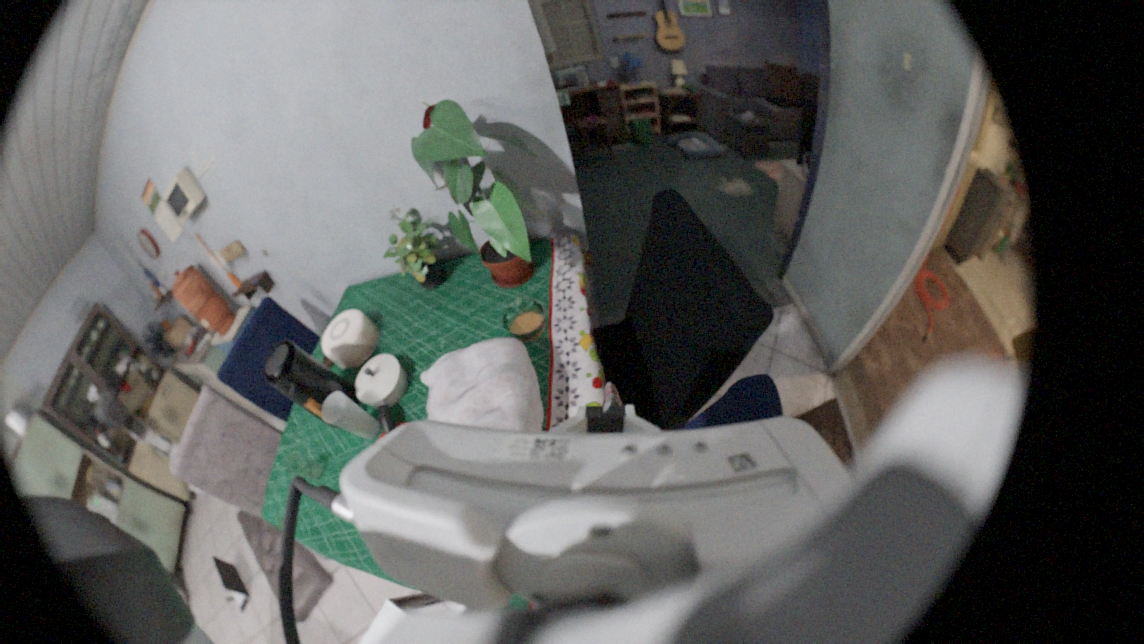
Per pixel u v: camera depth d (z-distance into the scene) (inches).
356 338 33.05
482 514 2.69
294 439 28.48
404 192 36.06
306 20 18.51
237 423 33.29
